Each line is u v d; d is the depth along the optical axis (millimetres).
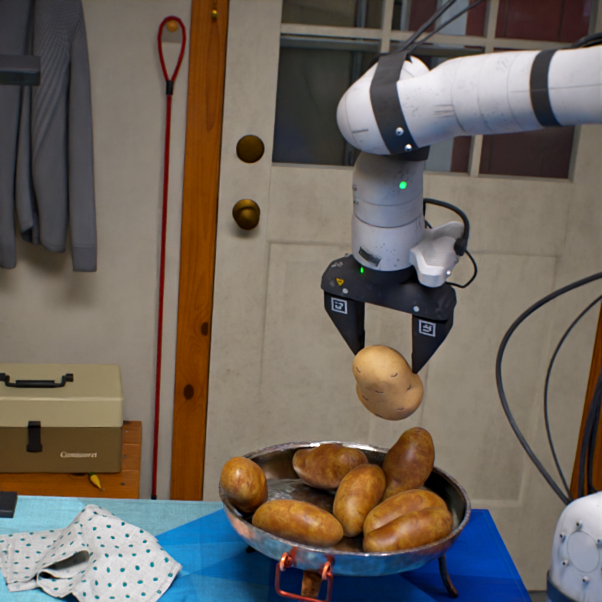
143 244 2831
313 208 2829
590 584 1152
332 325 2939
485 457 3096
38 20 2495
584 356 3011
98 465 2685
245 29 2671
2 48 2497
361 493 1514
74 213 2610
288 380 2983
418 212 1277
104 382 2710
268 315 2926
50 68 2517
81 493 2606
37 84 1552
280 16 2666
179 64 2650
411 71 1194
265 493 1502
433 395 3029
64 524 1733
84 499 1805
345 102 1183
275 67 2706
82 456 2672
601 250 2914
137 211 2801
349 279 1356
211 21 2645
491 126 1125
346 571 1413
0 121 2540
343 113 1186
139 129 2734
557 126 1086
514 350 2996
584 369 3024
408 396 1430
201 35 2654
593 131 2807
